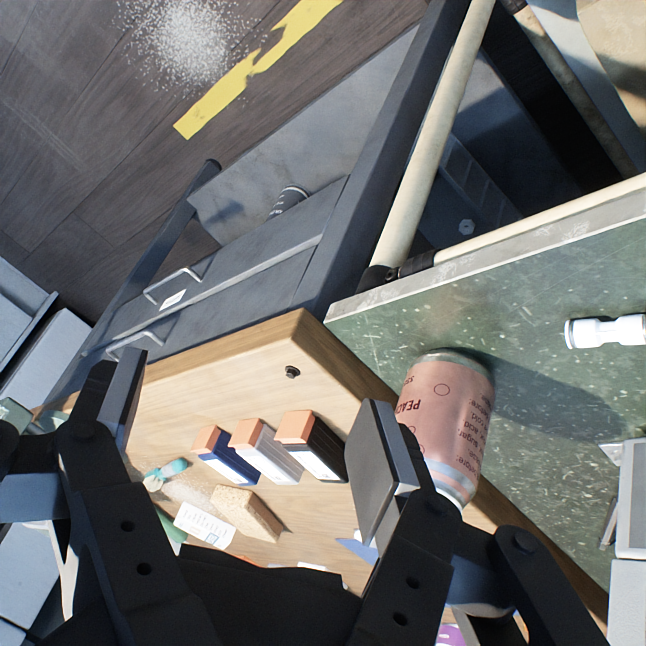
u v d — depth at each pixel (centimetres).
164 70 132.7
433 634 9.7
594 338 36.3
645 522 38.0
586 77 83.9
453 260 41.0
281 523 88.4
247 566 10.9
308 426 56.9
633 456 41.3
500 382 45.8
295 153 115.5
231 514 85.2
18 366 225.8
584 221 33.8
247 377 57.7
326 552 90.3
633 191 33.6
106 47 134.3
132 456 93.2
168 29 124.2
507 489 57.8
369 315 46.1
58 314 234.6
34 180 185.2
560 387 43.5
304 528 85.8
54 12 132.8
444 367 43.3
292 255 67.6
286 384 55.6
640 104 71.9
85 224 192.4
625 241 32.3
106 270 209.2
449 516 13.0
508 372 44.5
